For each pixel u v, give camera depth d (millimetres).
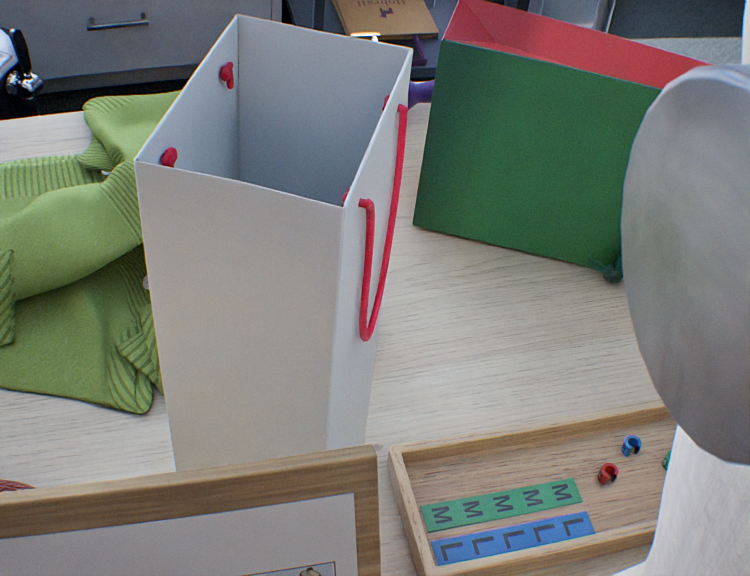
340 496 359
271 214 388
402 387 769
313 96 488
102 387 733
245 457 525
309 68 477
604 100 758
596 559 674
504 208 854
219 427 509
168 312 449
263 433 503
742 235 129
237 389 481
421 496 694
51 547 338
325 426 480
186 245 413
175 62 2430
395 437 736
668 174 147
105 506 338
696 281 142
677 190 145
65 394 733
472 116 798
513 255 882
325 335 431
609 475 718
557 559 658
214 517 350
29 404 726
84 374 742
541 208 844
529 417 758
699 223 140
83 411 727
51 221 779
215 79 456
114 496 337
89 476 687
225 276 422
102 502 337
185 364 475
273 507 354
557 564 665
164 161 409
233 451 524
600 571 667
